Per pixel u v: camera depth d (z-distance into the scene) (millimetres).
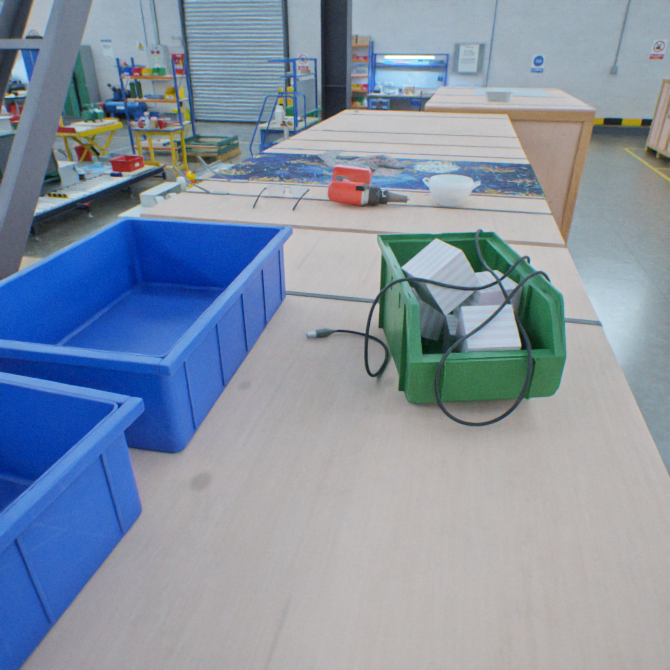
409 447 607
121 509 481
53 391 478
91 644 407
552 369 622
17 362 571
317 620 424
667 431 2857
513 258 744
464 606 435
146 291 978
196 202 1544
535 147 3603
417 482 558
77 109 14417
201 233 937
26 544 376
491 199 1580
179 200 1563
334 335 840
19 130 2185
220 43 13264
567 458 591
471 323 641
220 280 975
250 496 540
